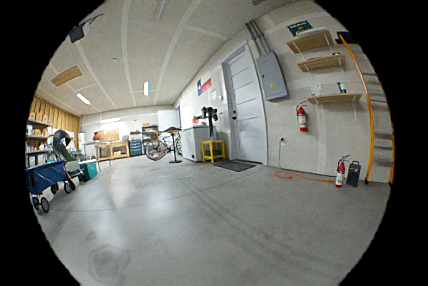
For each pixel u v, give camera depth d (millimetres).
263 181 1186
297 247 297
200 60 2757
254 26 1163
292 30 662
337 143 764
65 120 2221
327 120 843
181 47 2035
